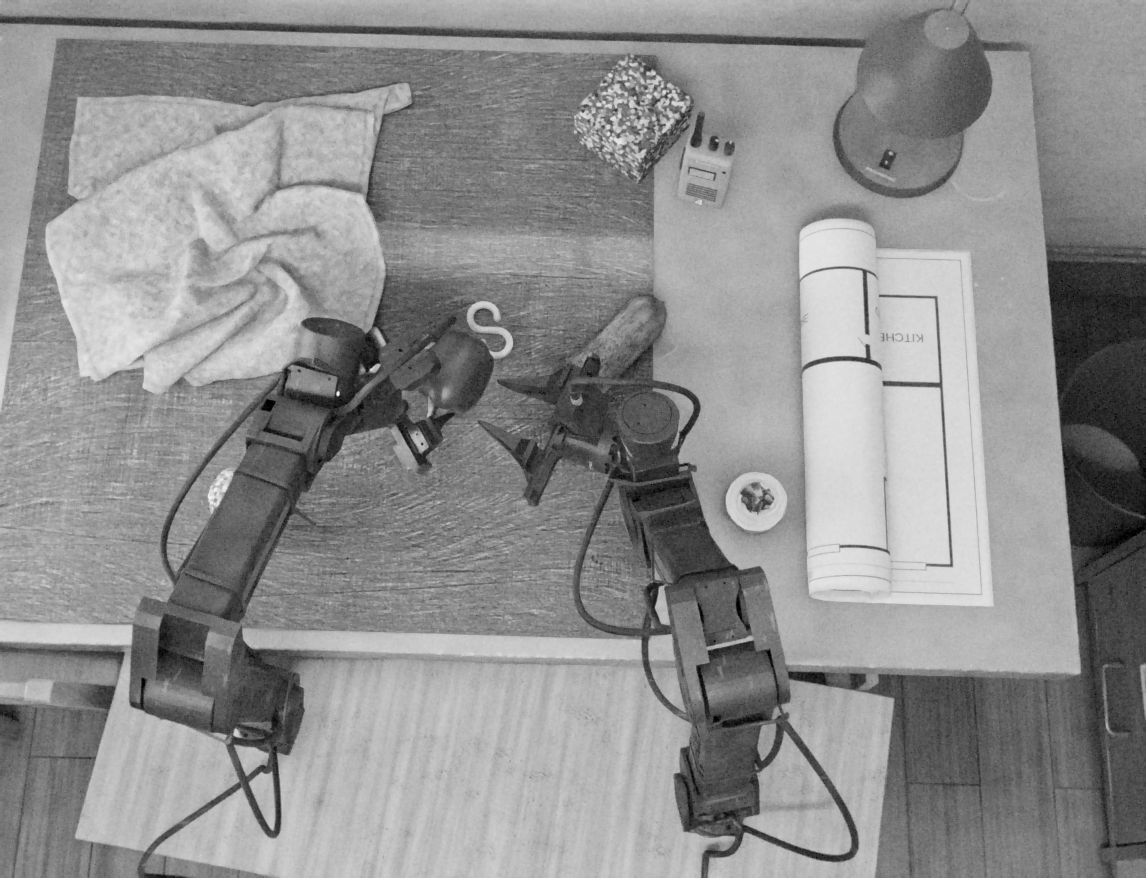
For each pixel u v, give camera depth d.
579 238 1.679
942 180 1.691
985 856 2.212
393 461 1.597
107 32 1.765
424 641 1.540
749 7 1.760
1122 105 1.947
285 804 1.538
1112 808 2.166
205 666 1.157
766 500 1.536
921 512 1.585
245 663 1.198
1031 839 2.220
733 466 1.600
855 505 1.511
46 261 1.669
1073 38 1.803
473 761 1.552
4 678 1.841
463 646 1.539
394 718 1.565
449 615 1.545
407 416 1.455
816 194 1.702
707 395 1.625
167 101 1.727
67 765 2.249
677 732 1.562
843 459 1.527
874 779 1.547
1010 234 1.687
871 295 1.595
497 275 1.665
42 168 1.705
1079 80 1.892
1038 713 2.278
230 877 2.199
